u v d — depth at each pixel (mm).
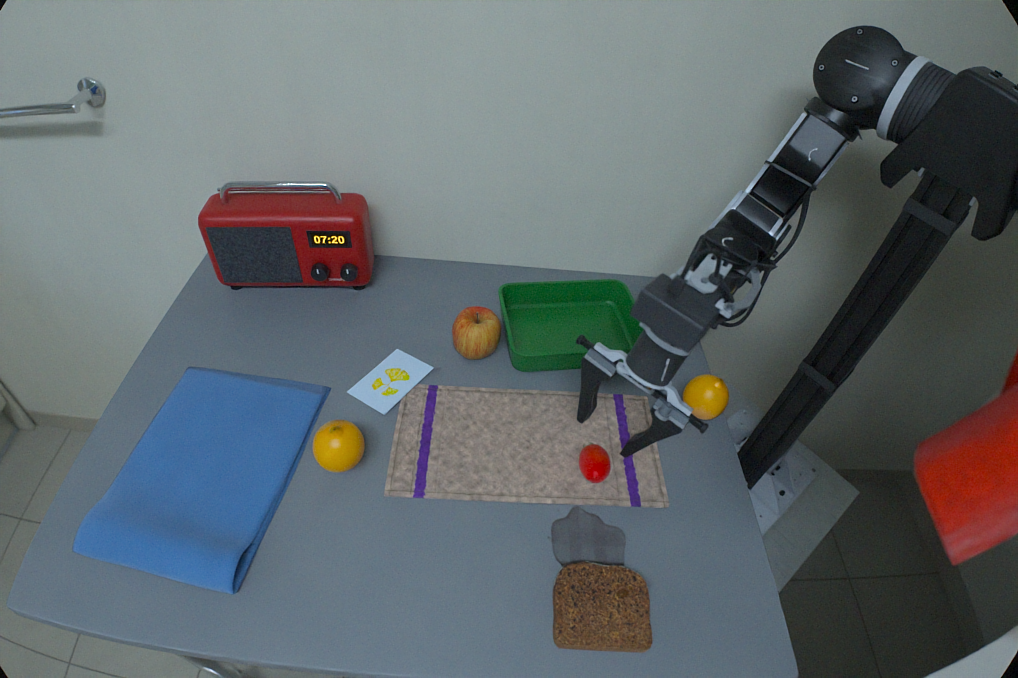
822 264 952
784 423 832
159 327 786
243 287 867
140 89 738
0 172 827
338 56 713
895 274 605
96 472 604
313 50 706
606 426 721
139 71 717
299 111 771
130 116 768
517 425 710
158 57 704
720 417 754
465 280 927
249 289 864
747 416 1077
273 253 797
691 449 710
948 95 465
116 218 908
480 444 683
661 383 568
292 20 676
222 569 518
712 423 745
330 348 786
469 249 950
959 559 314
